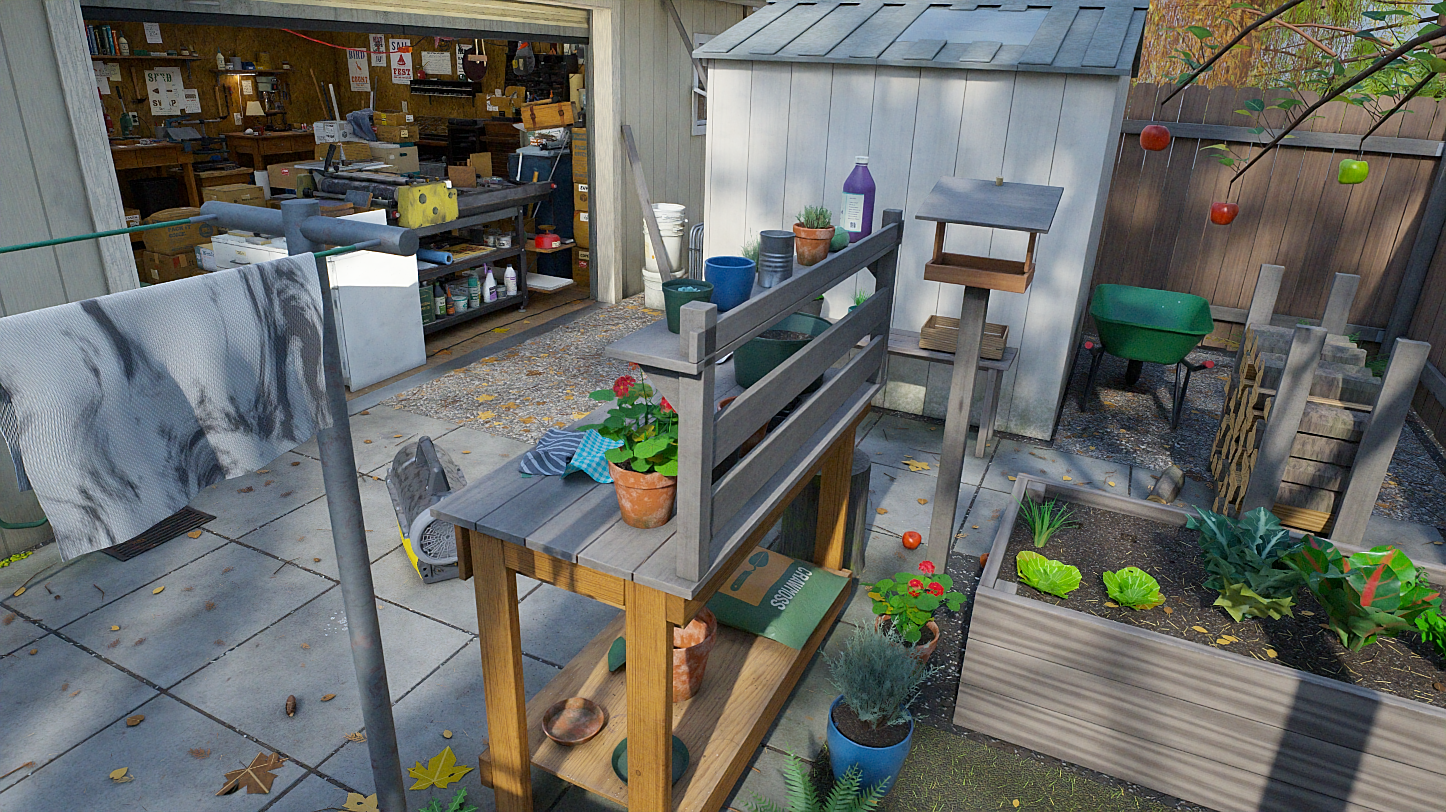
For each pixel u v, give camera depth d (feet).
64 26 9.201
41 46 9.096
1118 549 8.295
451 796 6.858
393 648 8.543
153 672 8.058
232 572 9.660
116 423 2.275
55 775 6.855
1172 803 7.045
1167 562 8.100
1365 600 6.889
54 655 8.211
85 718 7.460
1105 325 14.369
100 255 10.063
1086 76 12.034
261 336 2.646
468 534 5.768
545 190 19.636
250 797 6.754
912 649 6.554
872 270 7.809
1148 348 14.322
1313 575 6.911
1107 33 12.797
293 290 2.745
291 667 8.214
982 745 7.586
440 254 17.270
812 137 14.059
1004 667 7.402
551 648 8.641
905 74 13.098
